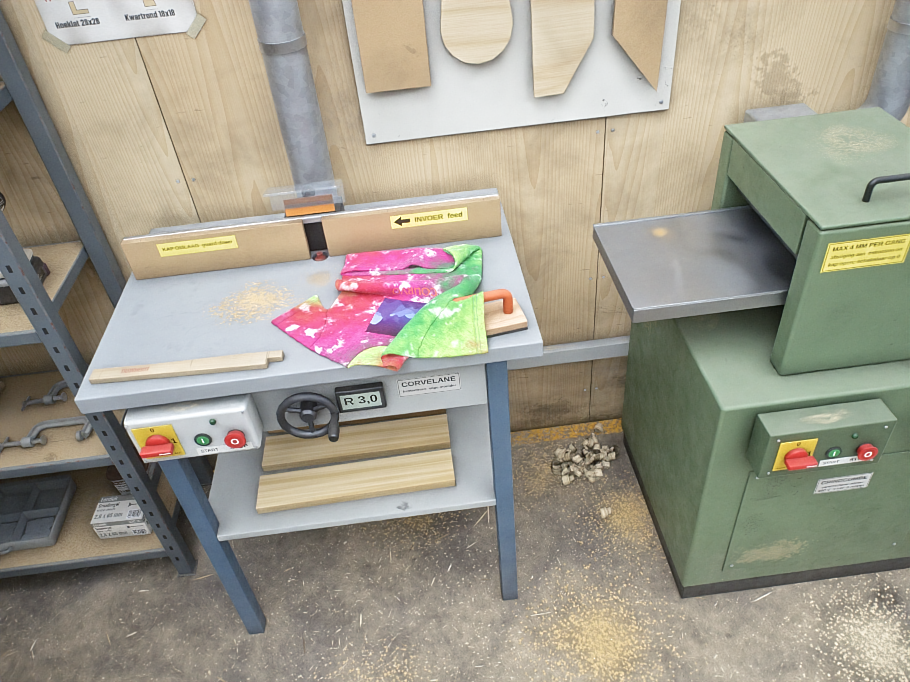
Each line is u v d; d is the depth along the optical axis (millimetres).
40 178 1616
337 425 1295
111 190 1651
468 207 1476
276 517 1601
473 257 1456
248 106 1559
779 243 1478
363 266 1456
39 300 1386
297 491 1627
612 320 2048
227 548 1635
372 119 1593
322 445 1730
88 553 1929
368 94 1556
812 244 1236
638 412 1971
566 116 1633
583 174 1744
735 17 1541
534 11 1456
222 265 1506
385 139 1625
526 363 2078
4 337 1432
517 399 2213
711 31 1555
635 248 1506
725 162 1543
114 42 1451
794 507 1590
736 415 1380
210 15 1437
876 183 1224
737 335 1525
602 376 2186
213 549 1599
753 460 1417
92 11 1408
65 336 1466
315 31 1475
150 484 1784
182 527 2119
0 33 1370
